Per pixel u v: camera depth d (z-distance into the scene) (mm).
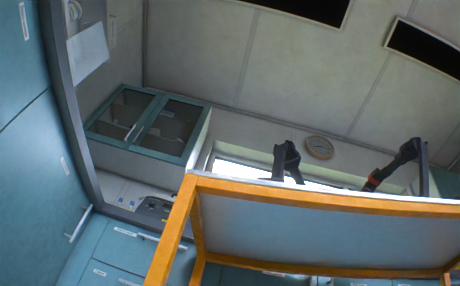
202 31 2195
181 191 594
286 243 787
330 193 598
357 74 2179
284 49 2174
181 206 563
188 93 2650
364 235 698
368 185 1191
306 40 2083
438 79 2000
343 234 708
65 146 715
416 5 1659
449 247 697
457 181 2020
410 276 805
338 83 2276
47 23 475
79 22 1322
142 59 2443
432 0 1587
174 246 493
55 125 644
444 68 1876
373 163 2476
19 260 536
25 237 565
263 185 618
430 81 2036
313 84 2336
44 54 524
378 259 790
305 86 2365
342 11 1820
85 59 1527
